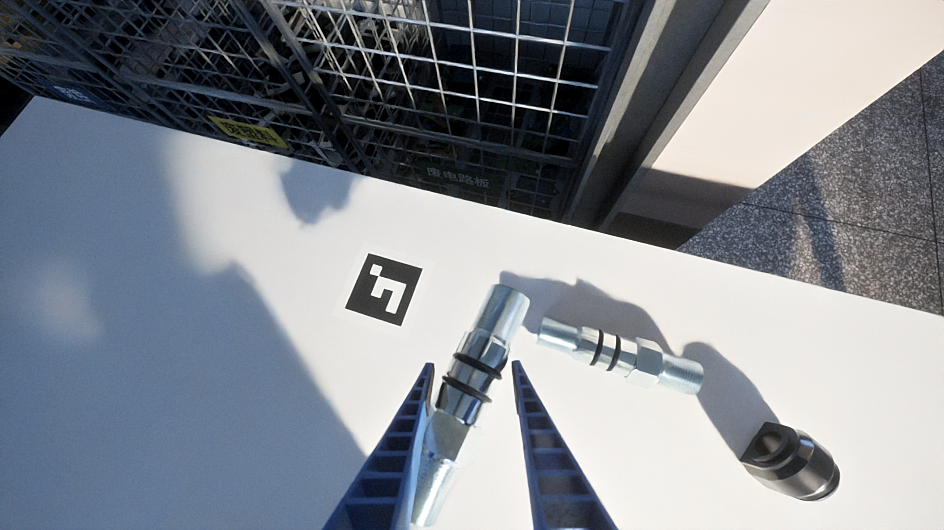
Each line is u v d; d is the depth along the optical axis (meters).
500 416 0.297
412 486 0.136
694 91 0.355
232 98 0.768
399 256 0.350
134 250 0.378
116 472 0.308
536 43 1.084
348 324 0.333
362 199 0.375
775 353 0.295
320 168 0.392
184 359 0.335
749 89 0.336
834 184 1.098
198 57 1.097
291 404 0.314
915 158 1.104
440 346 0.319
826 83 0.311
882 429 0.272
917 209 1.053
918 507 0.255
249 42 1.232
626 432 0.286
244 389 0.322
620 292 0.321
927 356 0.285
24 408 0.333
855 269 1.013
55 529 0.297
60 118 0.449
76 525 0.297
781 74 0.315
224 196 0.390
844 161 1.120
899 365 0.285
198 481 0.300
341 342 0.328
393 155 1.147
